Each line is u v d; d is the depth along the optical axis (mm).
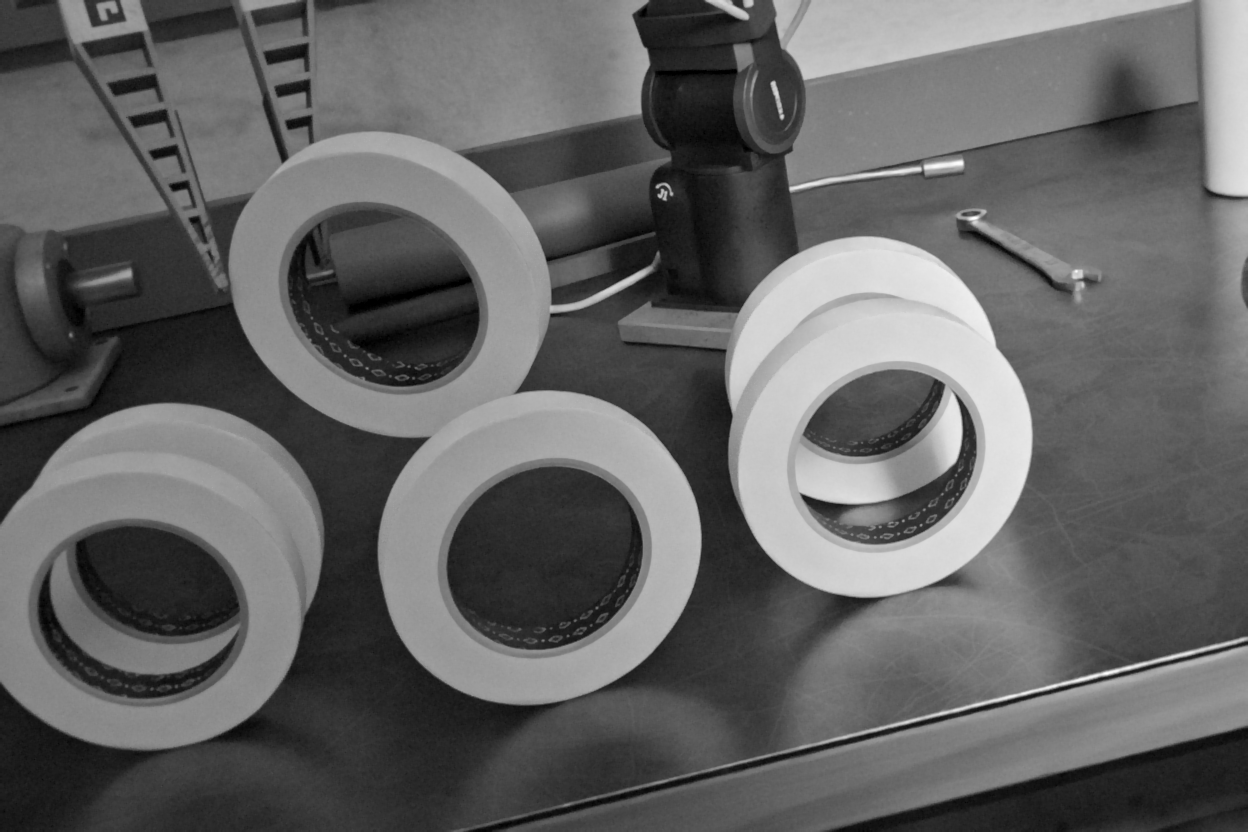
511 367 594
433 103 1200
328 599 719
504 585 703
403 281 1125
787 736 560
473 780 567
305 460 882
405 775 578
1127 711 570
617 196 1140
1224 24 993
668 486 591
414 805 559
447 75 1195
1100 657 572
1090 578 624
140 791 598
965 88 1240
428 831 544
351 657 666
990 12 1247
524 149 1200
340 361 609
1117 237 1000
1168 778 1537
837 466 708
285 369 610
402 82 1191
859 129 1237
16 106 1152
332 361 606
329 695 640
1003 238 1017
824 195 1207
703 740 566
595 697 605
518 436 566
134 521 587
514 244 567
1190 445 716
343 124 1195
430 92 1197
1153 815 1550
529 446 569
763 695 586
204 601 739
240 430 639
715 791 553
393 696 631
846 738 554
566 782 557
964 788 570
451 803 557
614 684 611
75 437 634
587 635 601
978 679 572
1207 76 1018
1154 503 671
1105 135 1230
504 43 1194
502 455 567
